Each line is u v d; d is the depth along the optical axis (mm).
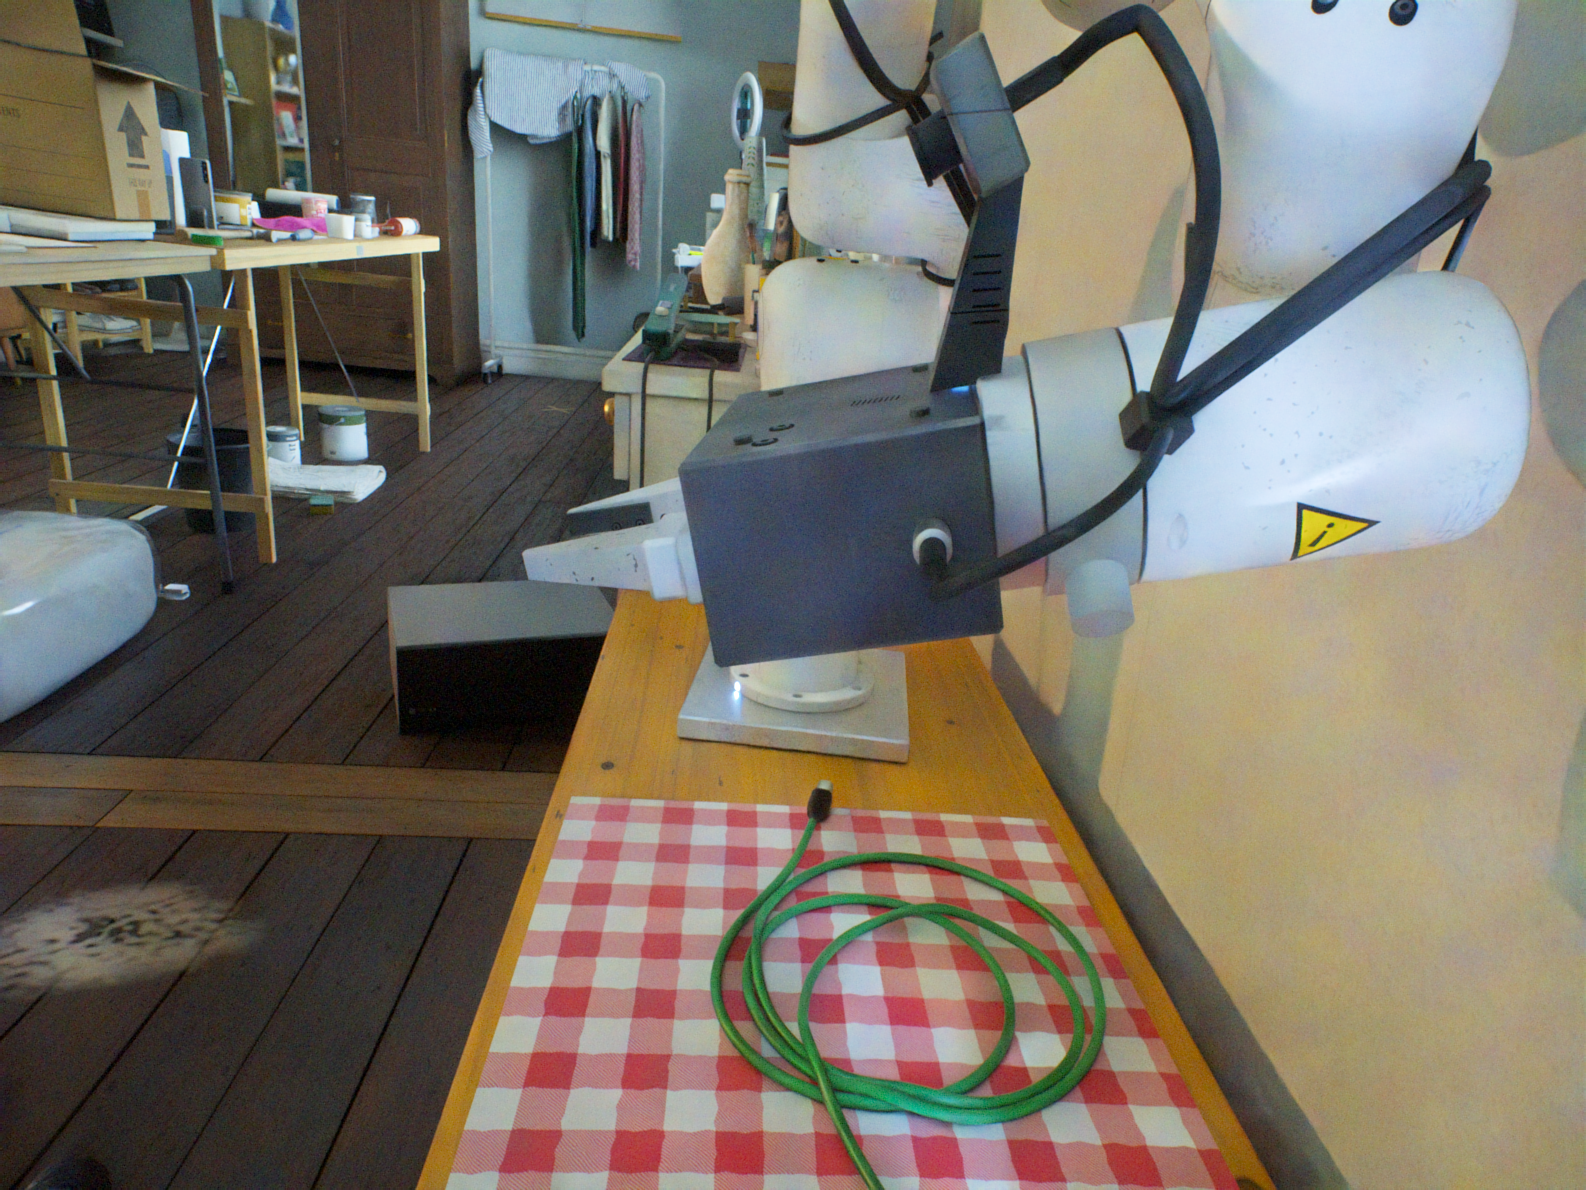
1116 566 315
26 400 4340
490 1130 456
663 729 818
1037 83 305
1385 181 297
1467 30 275
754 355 1496
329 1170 1131
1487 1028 416
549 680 2084
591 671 2115
